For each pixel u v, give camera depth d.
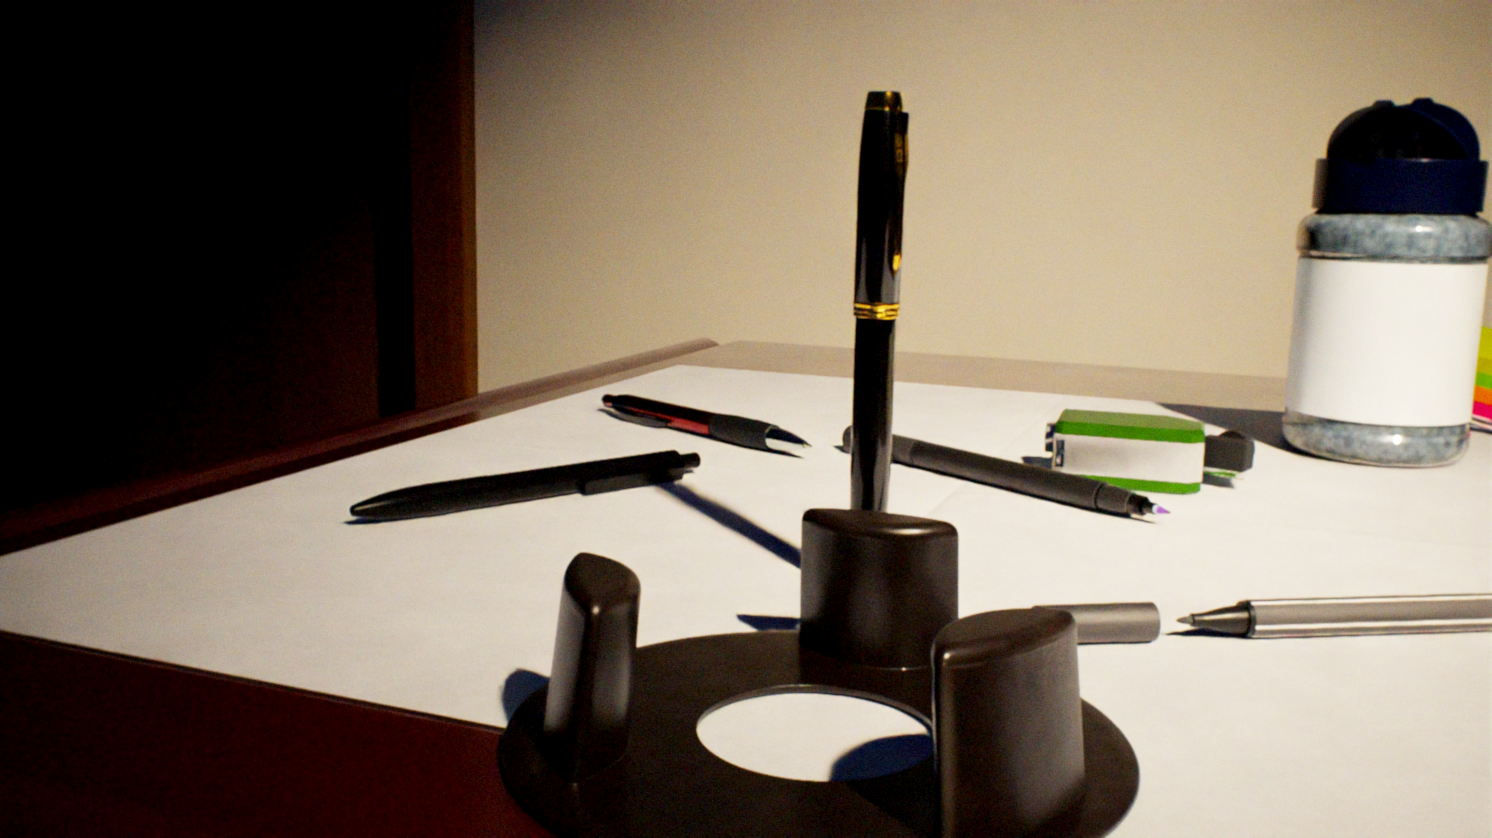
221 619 0.357
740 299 1.027
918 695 0.308
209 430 1.404
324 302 1.325
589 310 1.076
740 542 0.443
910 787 0.262
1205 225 0.896
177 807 0.255
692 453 0.538
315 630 0.350
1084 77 0.911
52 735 0.285
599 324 1.075
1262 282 0.888
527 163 1.077
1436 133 0.565
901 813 0.251
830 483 0.530
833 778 0.271
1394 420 0.572
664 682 0.313
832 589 0.326
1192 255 0.902
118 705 0.302
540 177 1.075
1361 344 0.573
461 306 1.101
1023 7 0.918
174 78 1.352
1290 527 0.477
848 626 0.325
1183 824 0.254
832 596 0.326
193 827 0.250
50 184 1.434
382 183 1.279
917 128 0.958
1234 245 0.891
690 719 0.292
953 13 0.936
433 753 0.280
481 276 1.109
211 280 1.373
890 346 0.373
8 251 1.471
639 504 0.490
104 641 0.339
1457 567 0.431
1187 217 0.900
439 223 1.099
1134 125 0.903
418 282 1.121
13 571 0.395
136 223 1.398
